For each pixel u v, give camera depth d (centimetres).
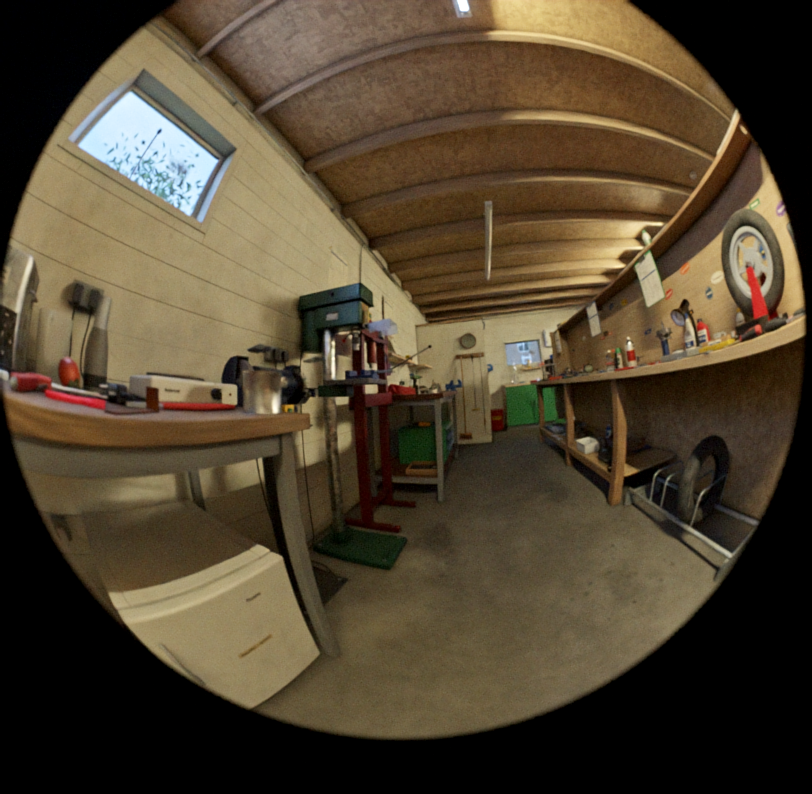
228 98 68.1
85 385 18.4
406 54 73.0
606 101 71.1
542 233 245.7
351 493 163.9
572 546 73.9
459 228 231.4
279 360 114.4
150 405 24.4
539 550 81.1
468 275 345.4
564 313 482.7
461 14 38.4
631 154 105.5
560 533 89.6
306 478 113.2
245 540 40.3
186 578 17.6
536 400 418.1
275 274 121.7
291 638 24.0
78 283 23.4
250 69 62.0
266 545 78.8
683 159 74.0
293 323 134.3
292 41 53.0
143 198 44.9
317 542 101.8
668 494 68.2
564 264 304.4
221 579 22.7
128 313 45.6
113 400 21.4
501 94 94.9
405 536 118.8
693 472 38.4
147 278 52.7
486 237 233.6
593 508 101.0
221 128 71.4
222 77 56.8
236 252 95.0
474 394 375.3
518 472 206.1
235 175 88.7
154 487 42.2
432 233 239.0
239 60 52.5
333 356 131.1
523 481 181.0
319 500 127.5
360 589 69.0
